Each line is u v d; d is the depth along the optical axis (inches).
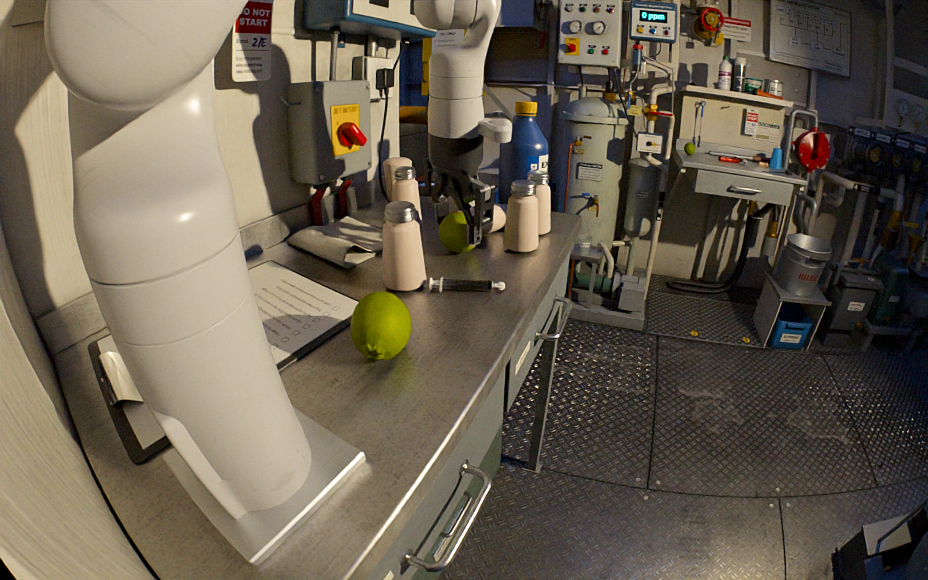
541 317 22.72
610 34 62.04
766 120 65.60
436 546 23.23
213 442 5.00
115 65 2.82
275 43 19.68
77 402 6.01
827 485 28.14
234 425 5.36
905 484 20.65
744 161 62.05
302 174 22.36
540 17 81.79
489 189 19.12
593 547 28.67
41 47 5.92
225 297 5.43
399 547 8.10
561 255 23.31
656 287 87.09
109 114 4.32
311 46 22.60
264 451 5.97
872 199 66.56
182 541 4.08
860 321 52.04
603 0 60.63
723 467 36.88
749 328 67.96
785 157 64.22
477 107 18.16
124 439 5.93
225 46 16.31
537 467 40.22
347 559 5.48
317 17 20.49
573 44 64.43
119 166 4.34
